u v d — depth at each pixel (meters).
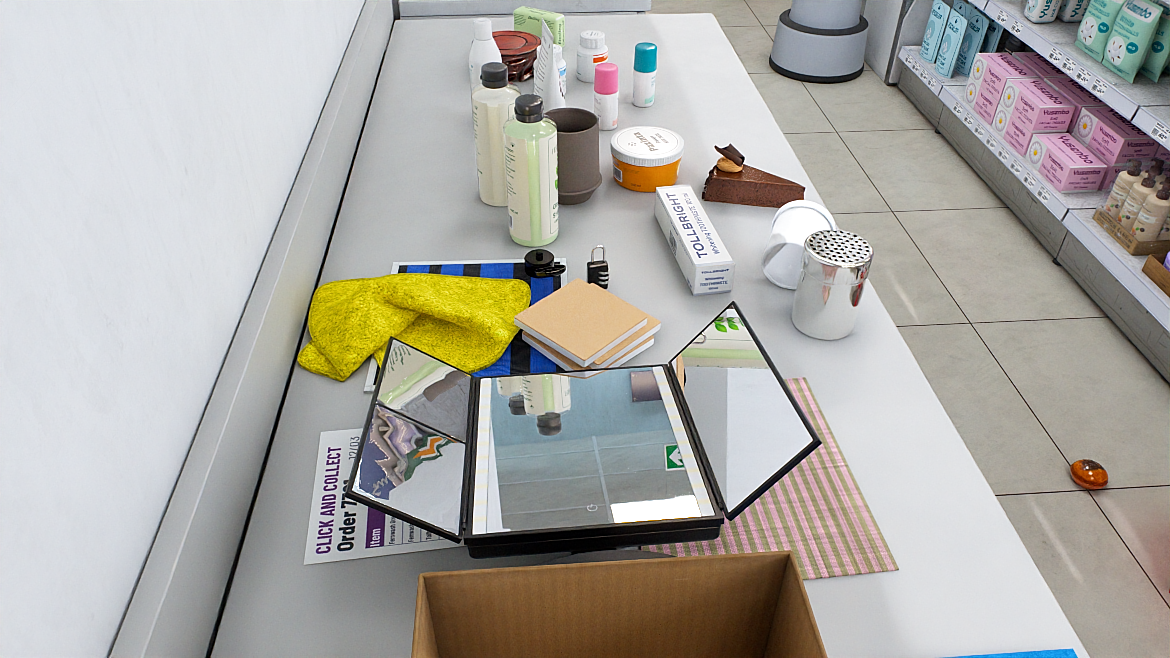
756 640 0.552
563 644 0.538
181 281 0.663
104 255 0.544
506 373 0.858
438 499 0.631
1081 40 2.575
